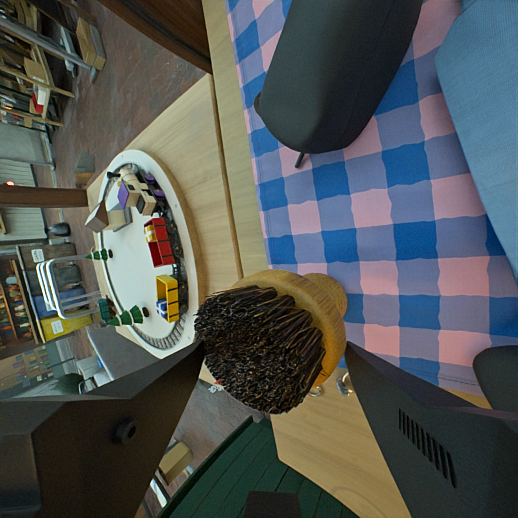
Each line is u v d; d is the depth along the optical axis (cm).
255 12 17.0
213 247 40.5
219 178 36.8
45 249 403.2
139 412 6.4
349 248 16.2
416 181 12.8
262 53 17.3
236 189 21.8
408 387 6.7
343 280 16.9
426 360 14.0
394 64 11.4
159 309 42.7
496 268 11.1
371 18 8.5
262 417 161.6
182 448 269.0
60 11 217.6
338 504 95.6
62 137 382.8
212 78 35.0
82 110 291.5
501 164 9.4
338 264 16.9
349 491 19.8
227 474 113.9
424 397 6.1
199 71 138.7
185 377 9.3
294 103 11.1
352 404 18.1
